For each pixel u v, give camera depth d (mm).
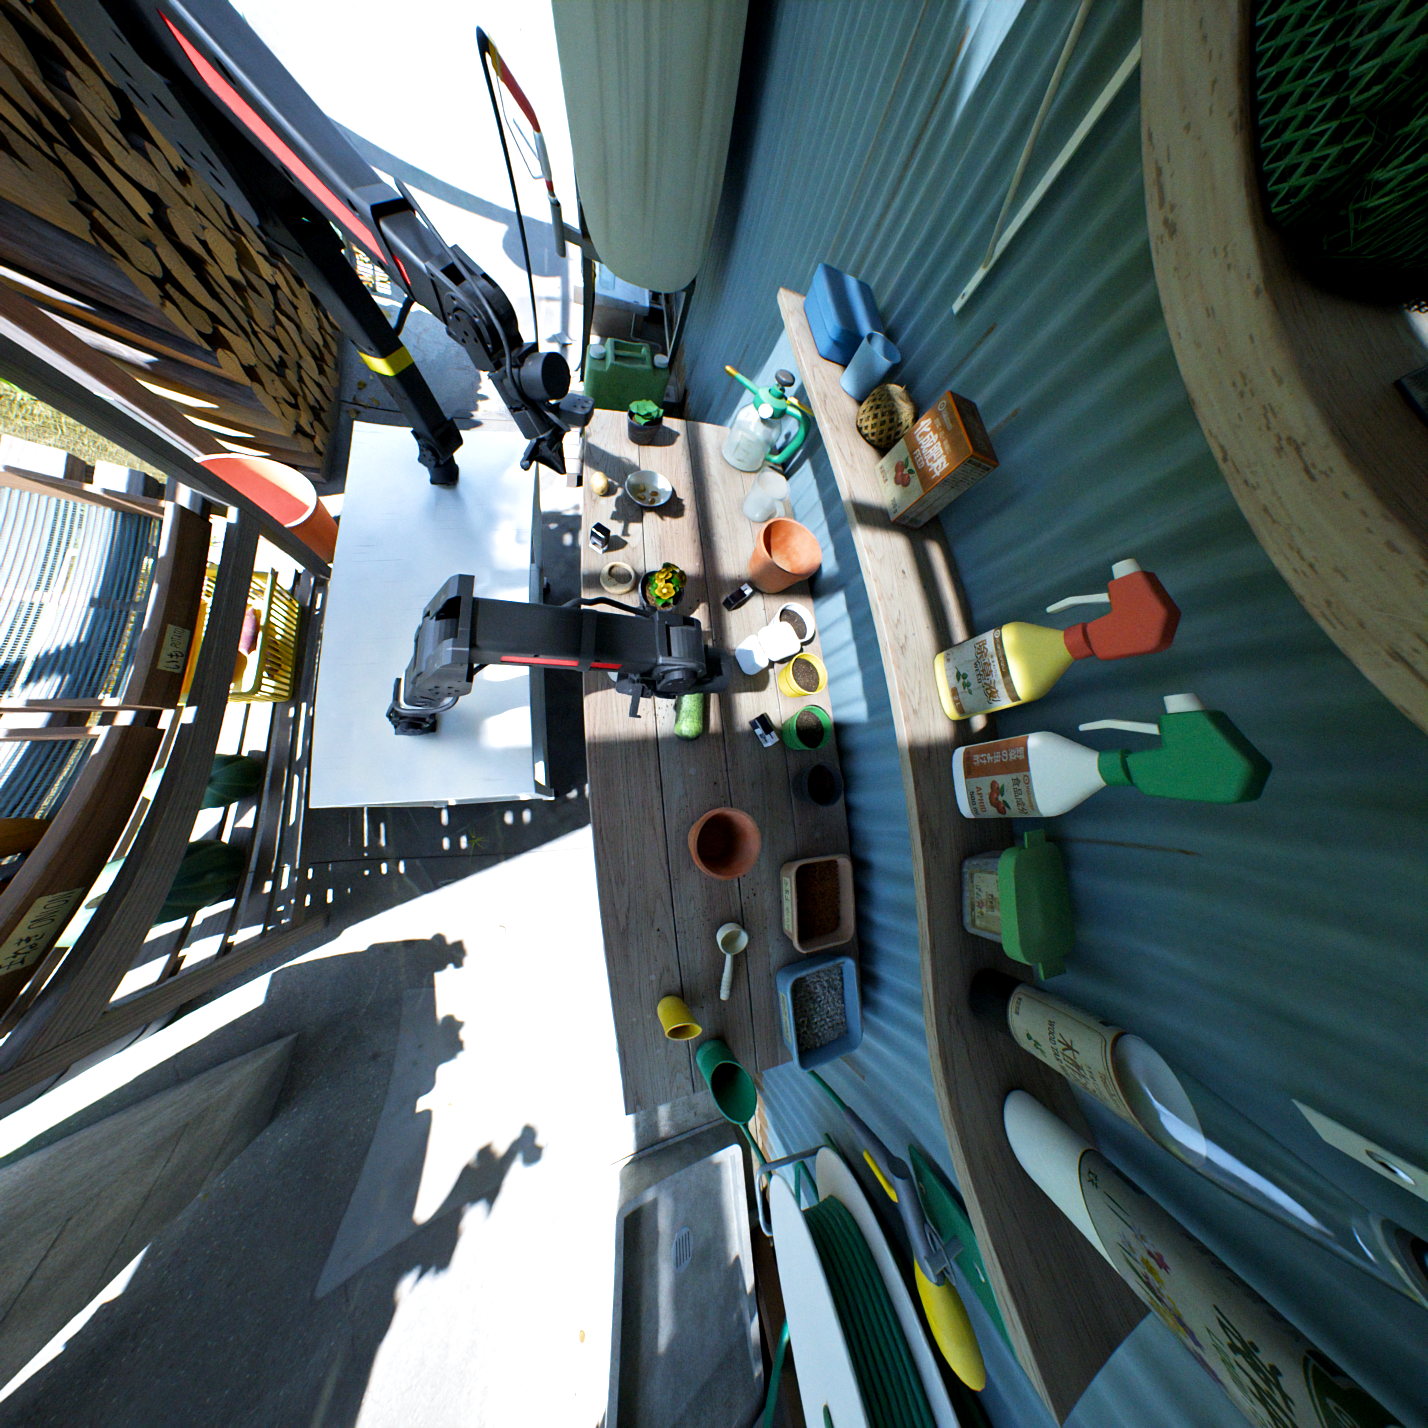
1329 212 244
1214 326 228
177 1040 1014
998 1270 370
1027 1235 383
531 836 1404
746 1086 601
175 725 1023
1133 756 302
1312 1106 344
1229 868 346
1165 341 372
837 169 800
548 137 2261
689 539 930
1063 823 449
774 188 1060
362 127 1849
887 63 706
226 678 838
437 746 662
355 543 681
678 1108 1308
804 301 649
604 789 754
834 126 831
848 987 741
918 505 518
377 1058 1091
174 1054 1010
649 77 1046
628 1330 1135
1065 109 473
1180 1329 328
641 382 1473
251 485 1194
